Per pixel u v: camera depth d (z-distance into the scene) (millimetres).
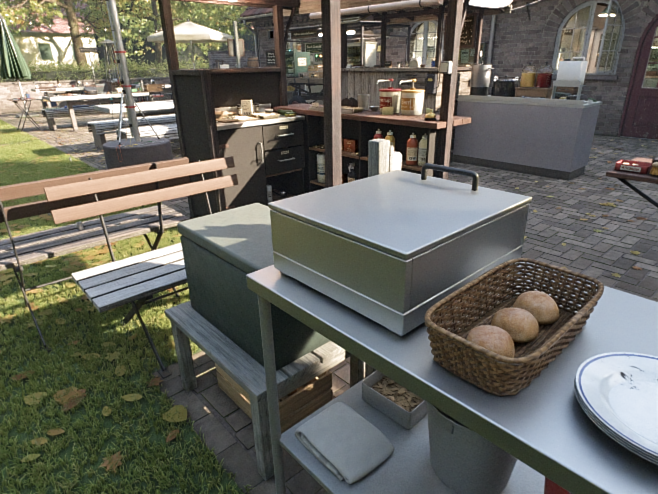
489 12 6179
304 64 10268
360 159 3599
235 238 1526
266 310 1131
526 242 3463
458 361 715
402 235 836
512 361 636
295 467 1570
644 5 7185
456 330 832
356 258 862
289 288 1035
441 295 885
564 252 3265
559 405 672
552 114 5105
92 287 1928
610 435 588
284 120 3814
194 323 1721
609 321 884
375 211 972
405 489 1149
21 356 2172
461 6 2789
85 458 1583
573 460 580
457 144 6133
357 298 894
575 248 3332
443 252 843
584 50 8003
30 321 2482
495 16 8898
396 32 10833
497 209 971
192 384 1939
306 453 1260
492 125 5680
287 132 3891
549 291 935
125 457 1618
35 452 1643
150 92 11616
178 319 1749
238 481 1521
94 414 1809
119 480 1529
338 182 2476
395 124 3226
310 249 970
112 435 1713
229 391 1878
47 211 2143
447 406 703
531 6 8431
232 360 1502
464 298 845
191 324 1714
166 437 1680
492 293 916
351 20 5891
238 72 3934
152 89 11173
